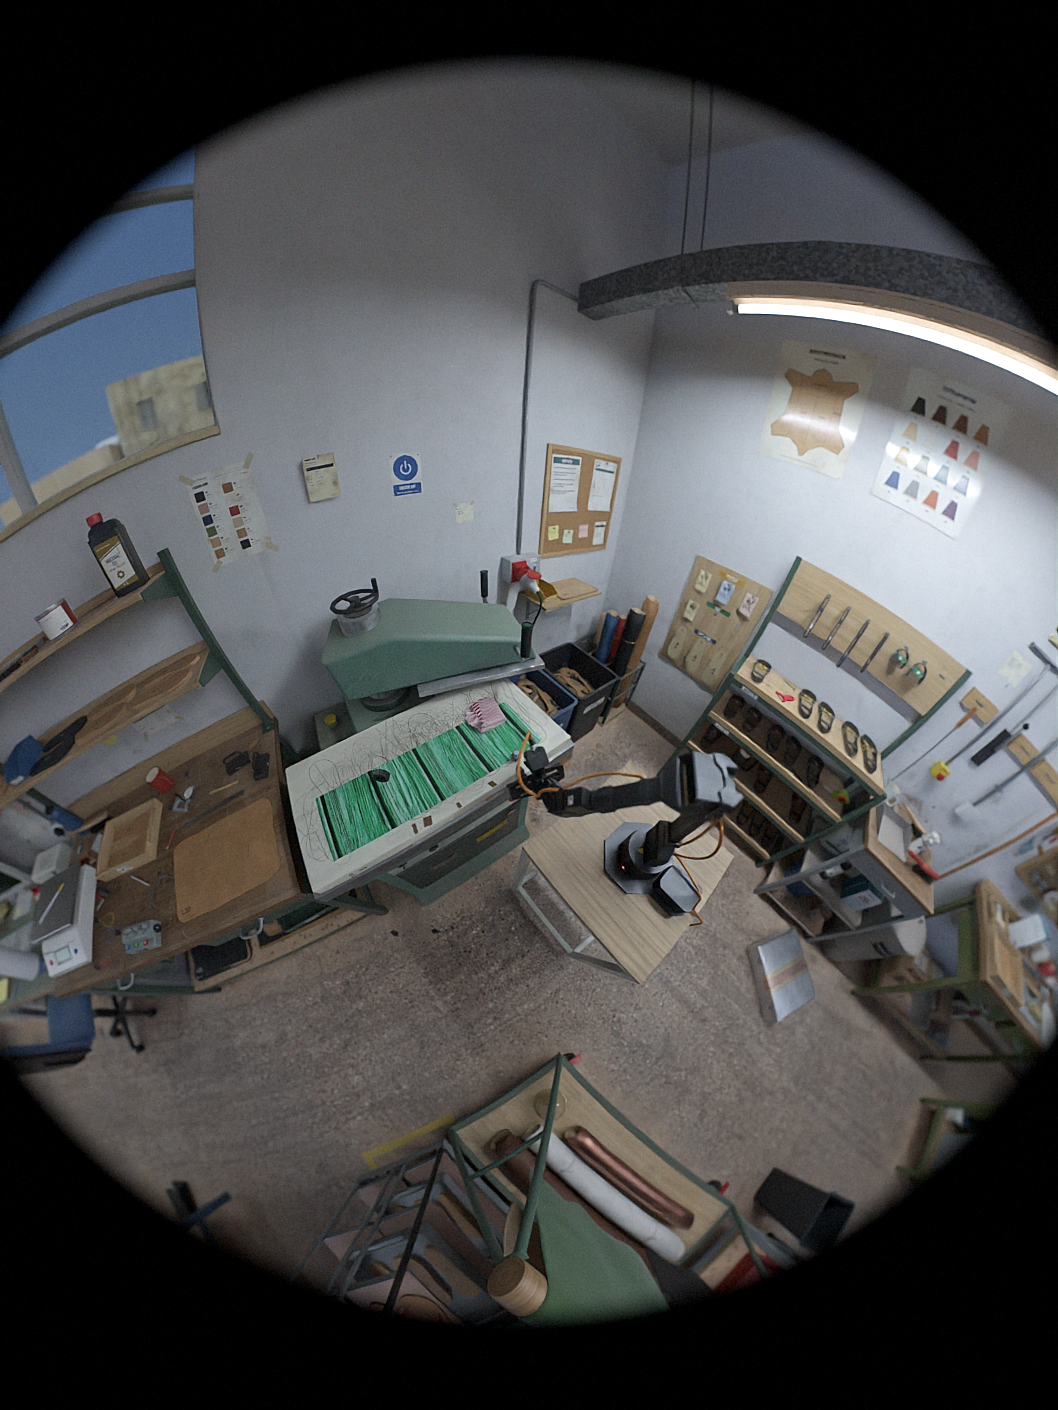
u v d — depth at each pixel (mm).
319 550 799
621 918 554
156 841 491
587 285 523
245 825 639
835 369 381
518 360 717
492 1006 884
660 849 530
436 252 303
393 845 611
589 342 763
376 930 1085
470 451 898
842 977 686
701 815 418
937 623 489
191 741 737
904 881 480
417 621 866
